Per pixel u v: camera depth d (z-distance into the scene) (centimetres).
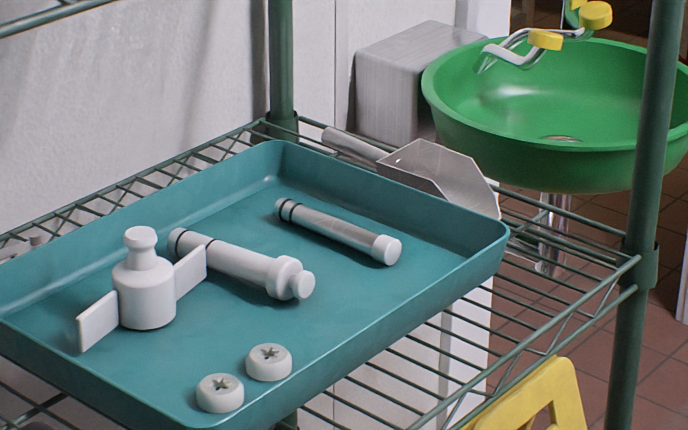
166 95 130.2
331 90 149.9
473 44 152.2
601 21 141.3
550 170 132.0
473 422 157.5
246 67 137.9
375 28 152.7
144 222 115.4
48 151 120.9
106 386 92.1
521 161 132.5
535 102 154.9
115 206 127.1
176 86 130.9
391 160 123.2
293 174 125.5
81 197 125.7
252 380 98.2
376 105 151.3
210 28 132.1
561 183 133.0
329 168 122.5
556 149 129.6
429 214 116.3
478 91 153.3
